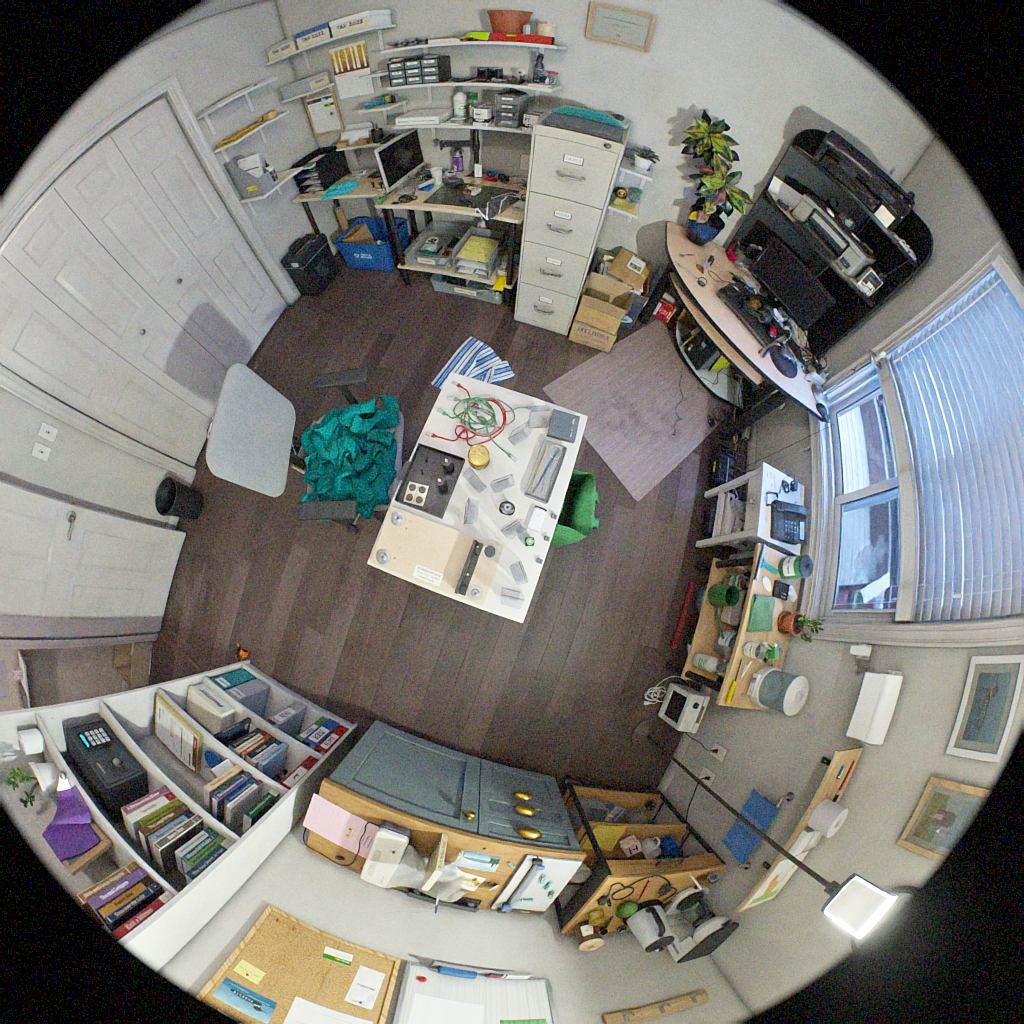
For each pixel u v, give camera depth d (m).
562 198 1.105
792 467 1.392
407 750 1.241
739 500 1.631
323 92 0.862
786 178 0.706
